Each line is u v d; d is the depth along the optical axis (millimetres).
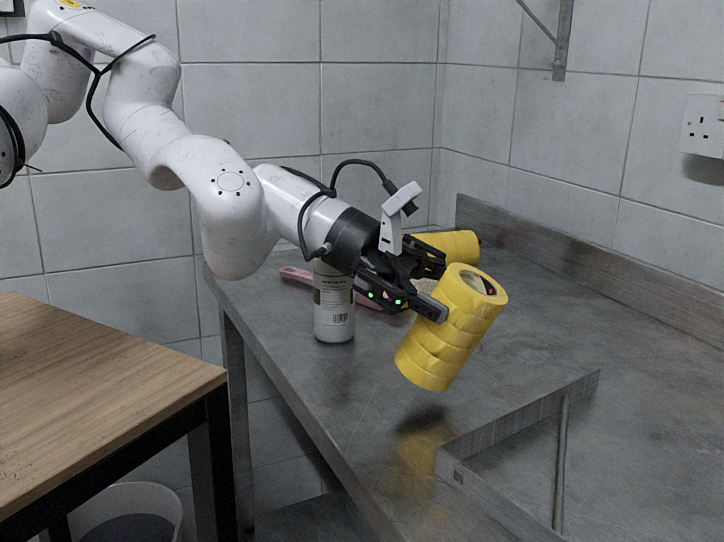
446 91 1496
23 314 865
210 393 713
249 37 1269
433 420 700
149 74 767
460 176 1491
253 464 1609
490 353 852
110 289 1307
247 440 1303
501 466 624
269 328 921
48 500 549
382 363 823
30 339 793
